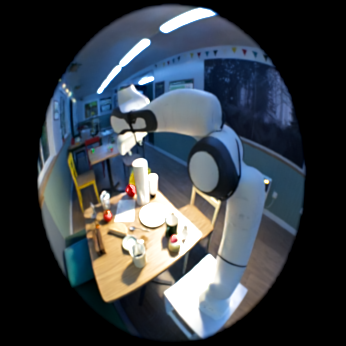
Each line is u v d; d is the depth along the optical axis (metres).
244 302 0.769
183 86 2.705
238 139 0.292
